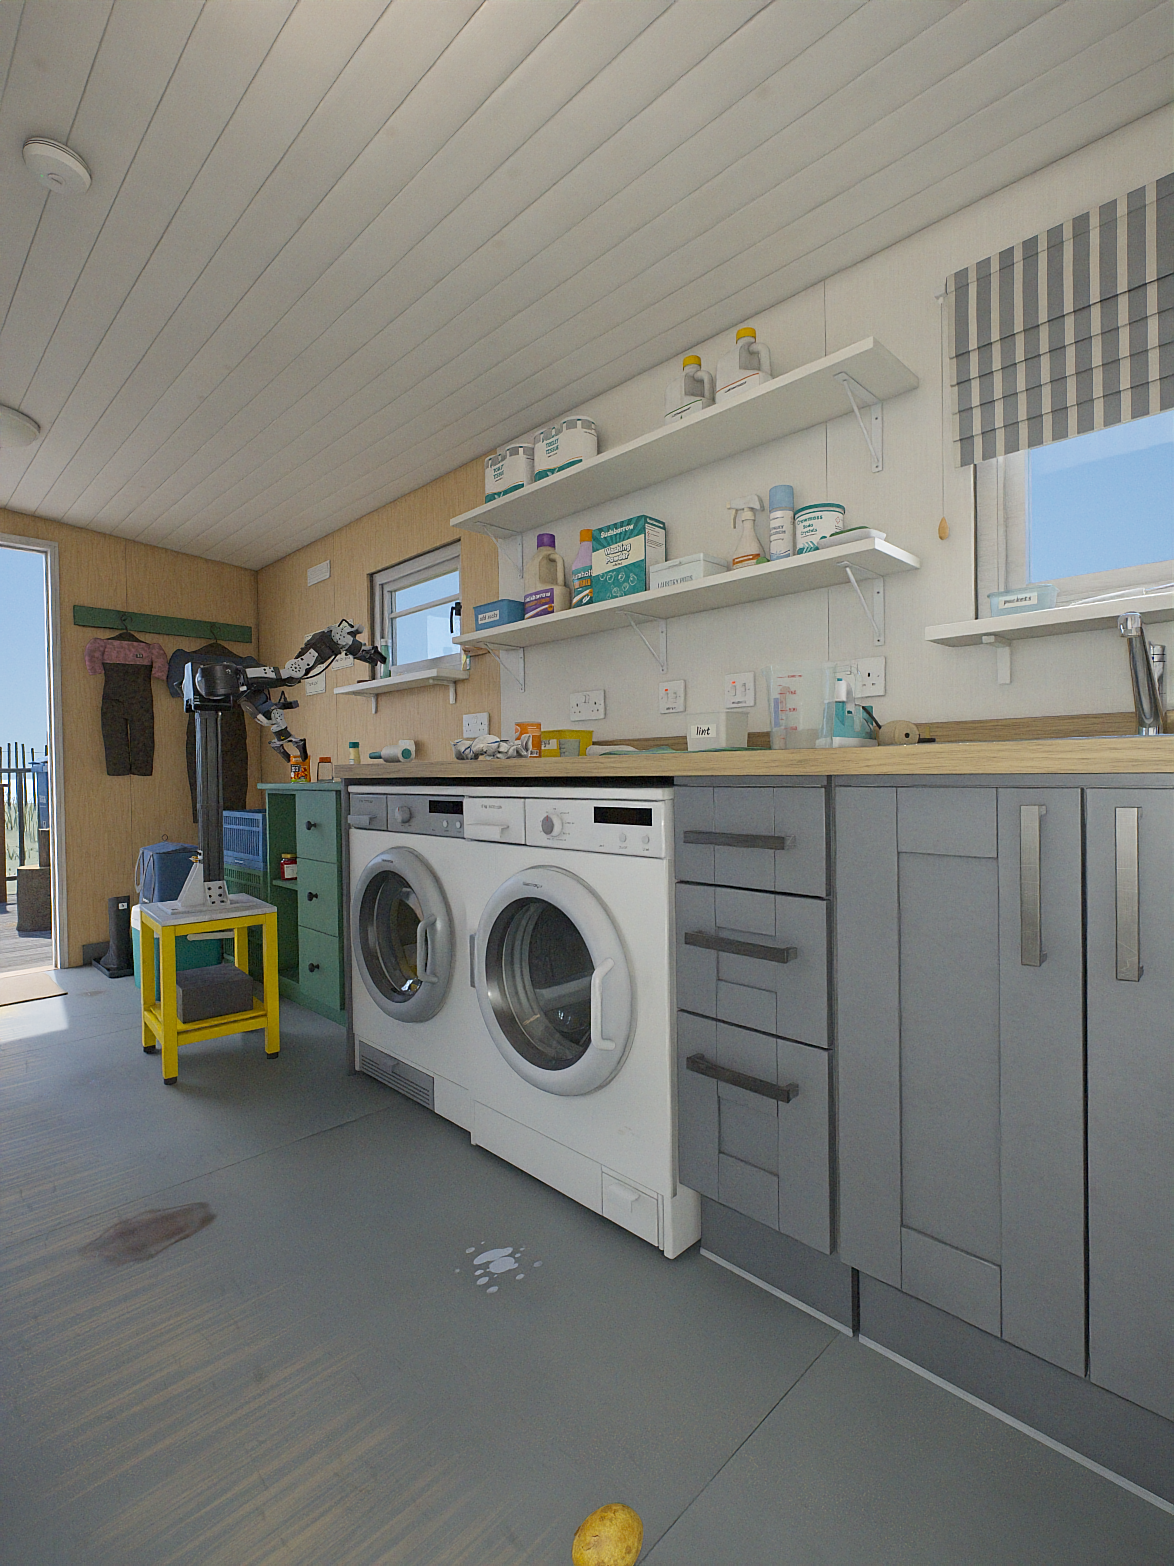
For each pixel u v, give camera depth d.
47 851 4.401
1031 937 0.880
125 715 3.570
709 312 1.838
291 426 2.481
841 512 1.617
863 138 1.353
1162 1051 0.822
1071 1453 0.948
